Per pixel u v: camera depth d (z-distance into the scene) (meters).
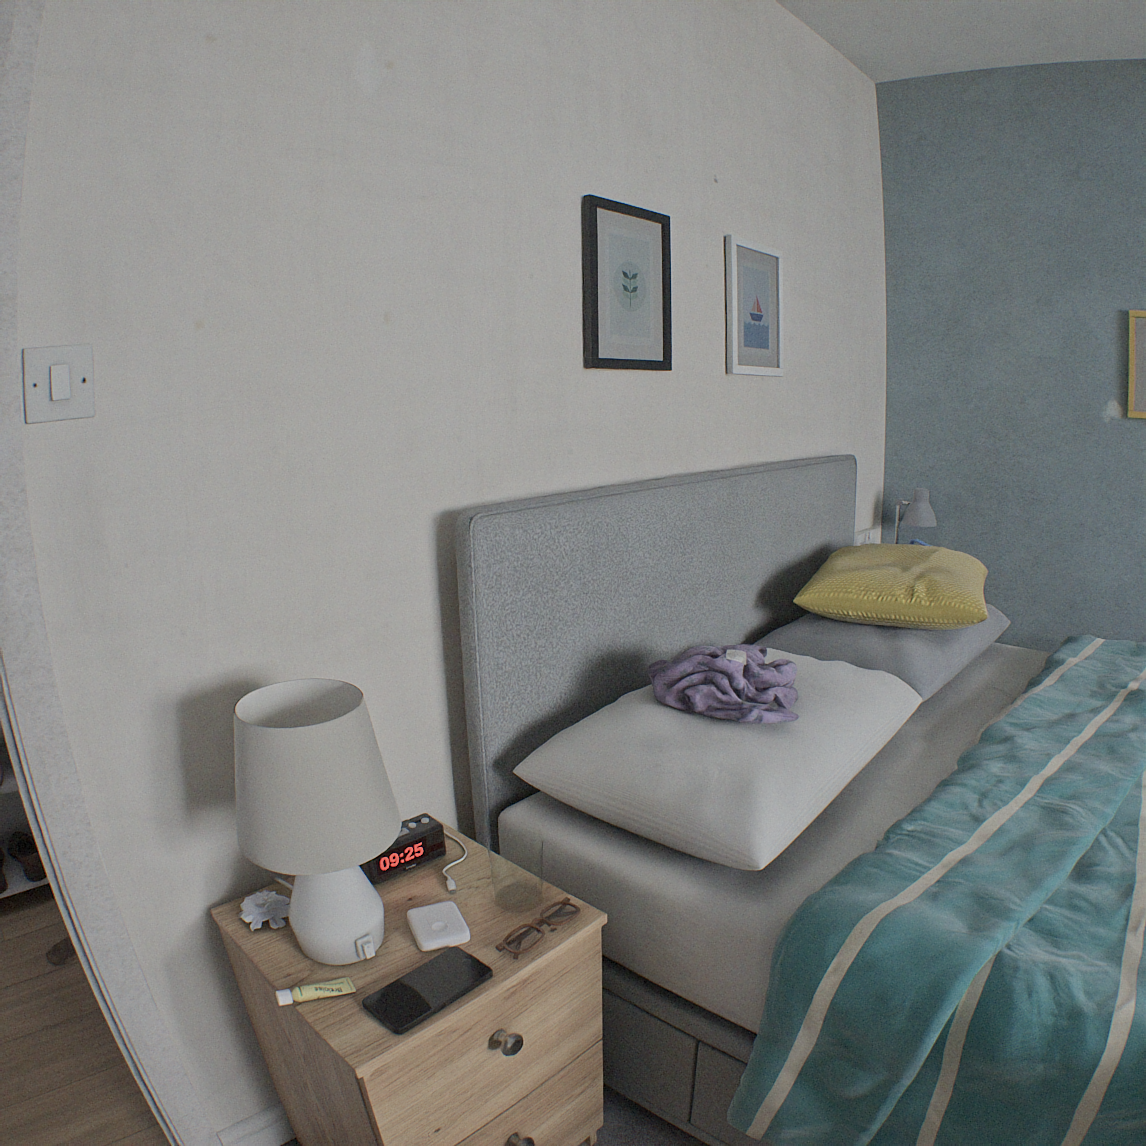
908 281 2.314
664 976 1.004
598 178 1.321
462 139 1.088
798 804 0.992
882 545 1.820
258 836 0.755
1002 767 1.108
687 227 1.535
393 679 1.144
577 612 1.292
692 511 1.511
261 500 0.948
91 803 0.803
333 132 0.927
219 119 0.803
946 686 1.619
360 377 1.033
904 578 1.576
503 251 1.187
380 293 1.034
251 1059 0.990
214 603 0.915
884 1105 0.716
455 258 1.120
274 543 0.970
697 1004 0.991
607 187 1.342
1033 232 2.000
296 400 0.965
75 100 0.660
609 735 1.134
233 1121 0.962
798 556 1.873
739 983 0.912
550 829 1.131
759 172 1.722
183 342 0.834
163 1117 0.901
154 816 0.870
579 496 1.280
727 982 0.926
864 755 1.185
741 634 1.722
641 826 1.032
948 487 2.356
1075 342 1.989
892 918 0.772
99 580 0.796
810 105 1.887
